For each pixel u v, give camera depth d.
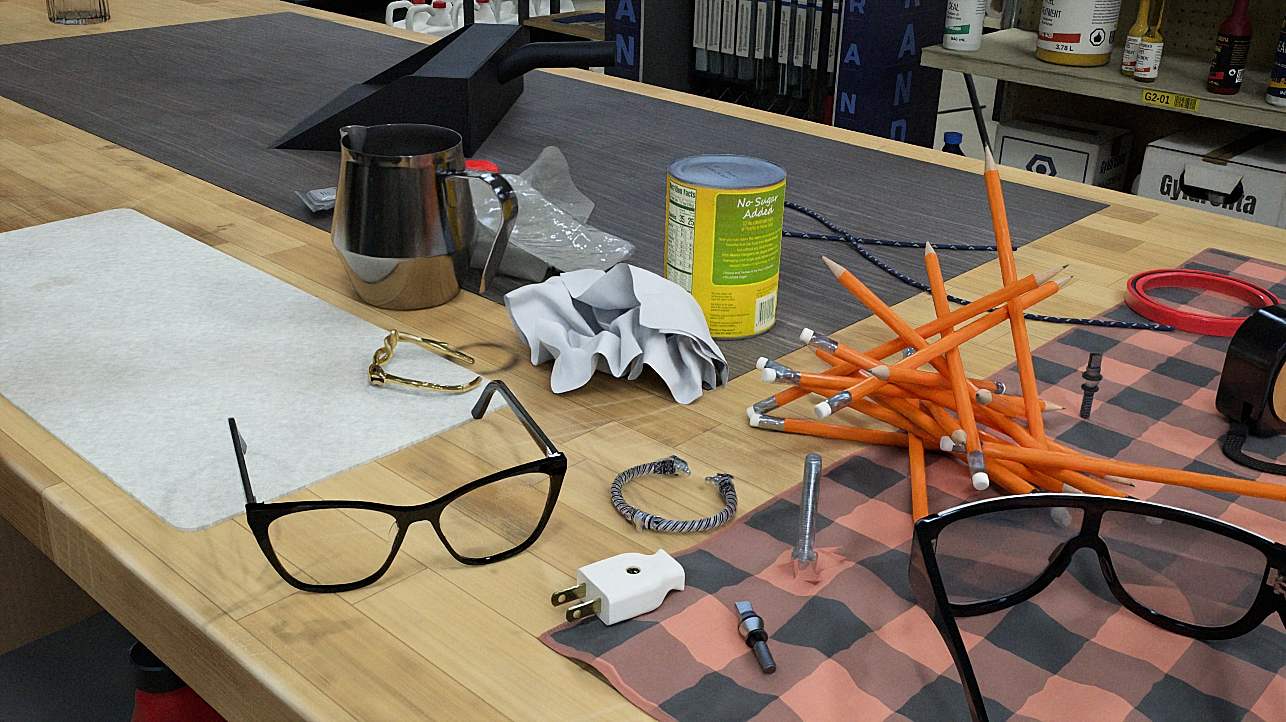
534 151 1.214
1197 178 2.494
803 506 0.558
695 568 0.567
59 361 0.753
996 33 3.026
